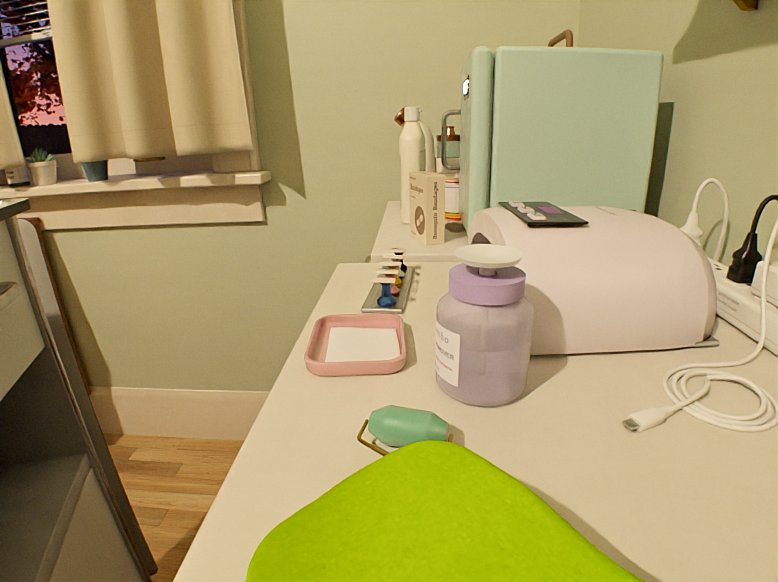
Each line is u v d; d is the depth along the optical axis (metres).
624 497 0.194
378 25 0.916
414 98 0.971
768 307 0.318
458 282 0.251
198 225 1.101
